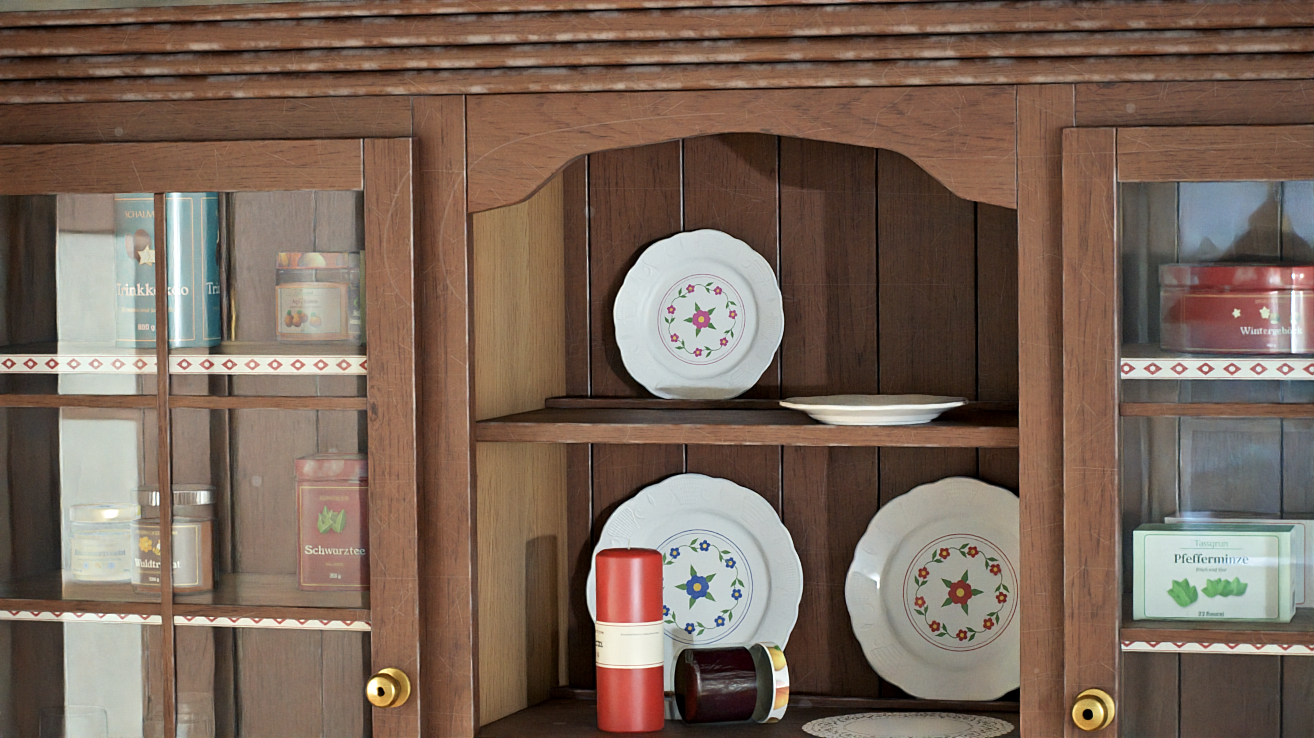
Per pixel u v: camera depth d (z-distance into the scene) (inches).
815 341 136.84
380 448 128.05
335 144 127.98
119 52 129.50
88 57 130.58
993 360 134.83
